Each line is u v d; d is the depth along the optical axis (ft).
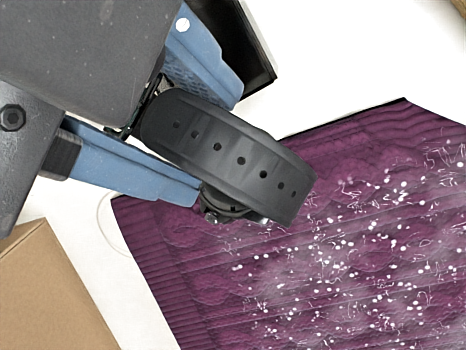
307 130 1.118
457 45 1.006
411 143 1.070
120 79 0.180
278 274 1.288
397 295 1.267
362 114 1.076
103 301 1.486
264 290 1.320
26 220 1.380
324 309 1.322
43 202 1.342
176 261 1.313
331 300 1.305
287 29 1.038
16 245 1.211
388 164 1.098
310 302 1.318
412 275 1.231
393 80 1.057
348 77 1.067
